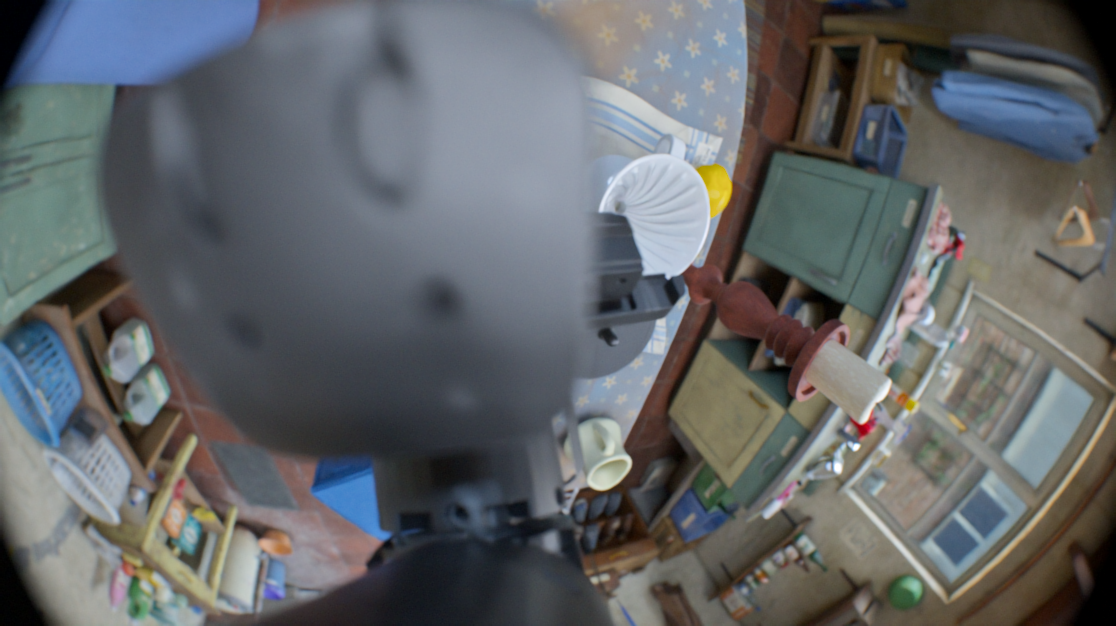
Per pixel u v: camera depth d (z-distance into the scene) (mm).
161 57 293
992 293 669
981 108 479
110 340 683
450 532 61
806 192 1164
